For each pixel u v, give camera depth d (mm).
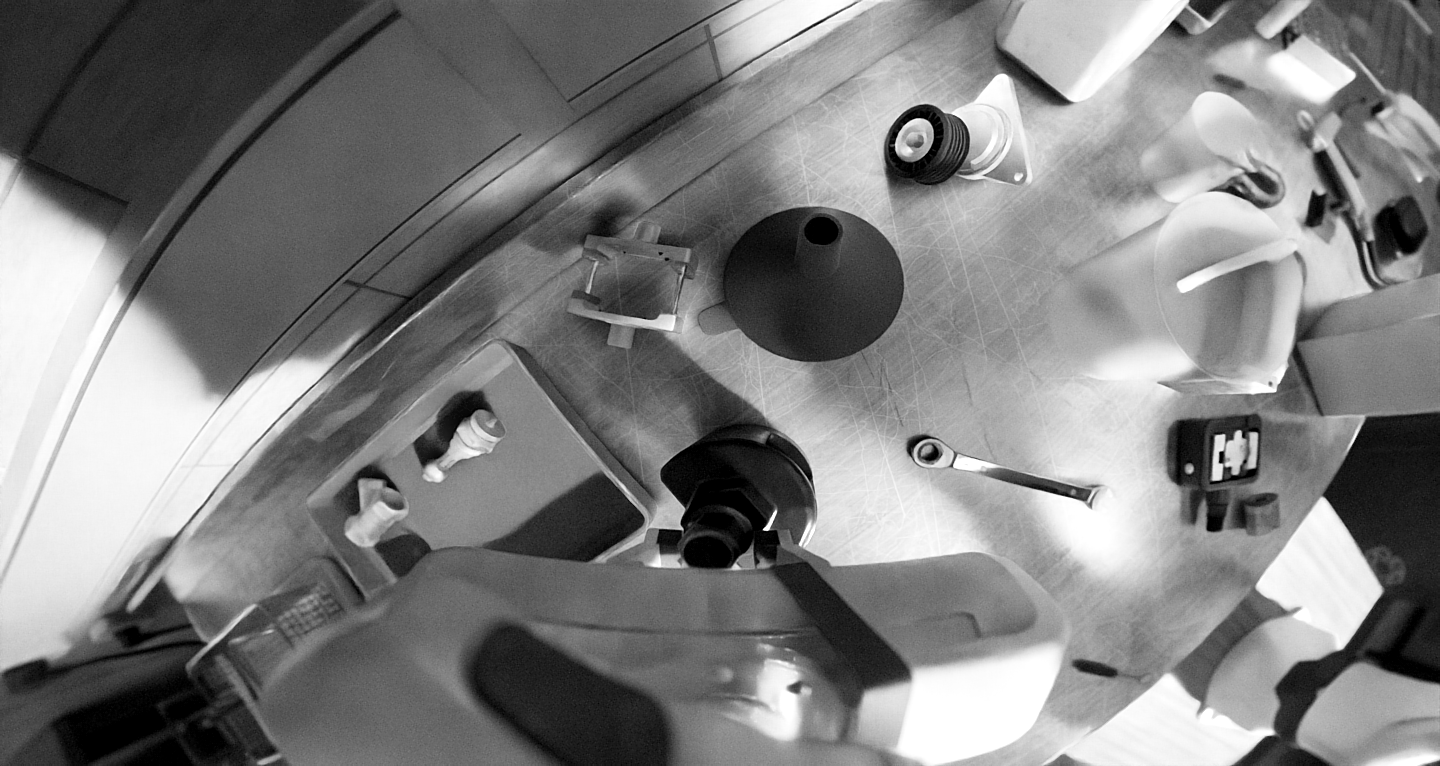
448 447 314
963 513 302
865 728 77
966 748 82
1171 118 396
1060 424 319
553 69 179
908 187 377
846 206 373
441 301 278
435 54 136
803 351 326
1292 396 312
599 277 359
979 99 344
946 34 424
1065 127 392
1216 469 274
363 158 145
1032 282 352
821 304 297
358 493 299
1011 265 356
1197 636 249
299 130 117
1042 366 332
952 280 354
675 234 368
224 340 140
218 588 245
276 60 104
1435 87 435
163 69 80
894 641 110
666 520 304
